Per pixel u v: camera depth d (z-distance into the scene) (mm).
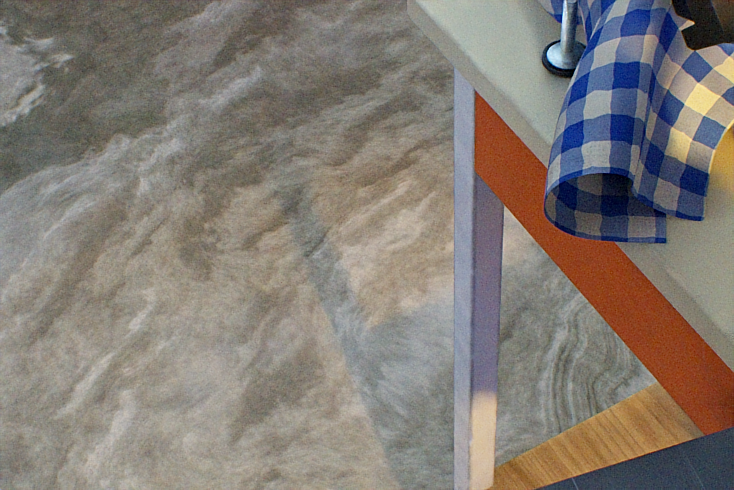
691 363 820
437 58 1965
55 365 1684
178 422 1630
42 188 1852
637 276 833
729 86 772
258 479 1581
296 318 1711
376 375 1657
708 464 658
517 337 1681
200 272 1759
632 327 865
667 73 772
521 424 1610
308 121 1904
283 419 1627
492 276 1073
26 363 1688
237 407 1639
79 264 1774
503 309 1706
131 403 1648
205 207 1821
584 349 1667
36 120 1926
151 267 1766
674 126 786
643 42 746
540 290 1721
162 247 1785
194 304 1730
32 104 1944
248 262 1765
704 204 785
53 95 1953
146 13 2044
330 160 1860
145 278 1757
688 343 813
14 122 1925
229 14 2036
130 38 2014
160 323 1715
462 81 936
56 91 1957
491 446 1240
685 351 820
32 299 1744
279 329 1702
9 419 1642
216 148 1881
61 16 2048
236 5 2046
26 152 1891
